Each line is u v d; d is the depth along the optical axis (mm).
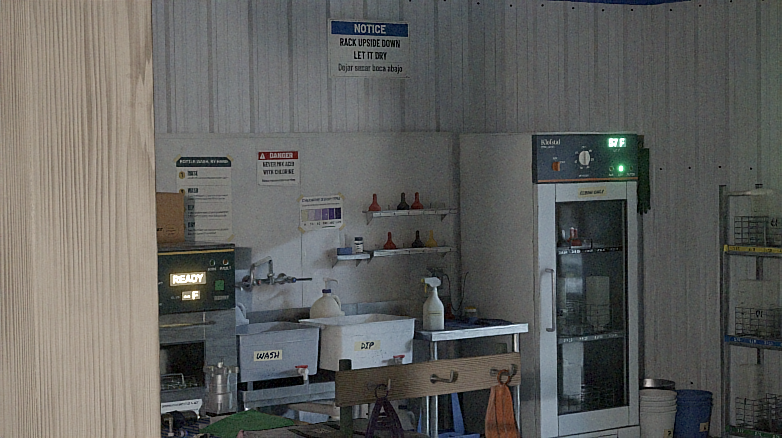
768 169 8874
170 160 7742
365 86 8414
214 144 7879
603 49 9383
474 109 8818
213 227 7884
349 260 8355
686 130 9355
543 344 8269
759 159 8916
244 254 7991
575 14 9251
